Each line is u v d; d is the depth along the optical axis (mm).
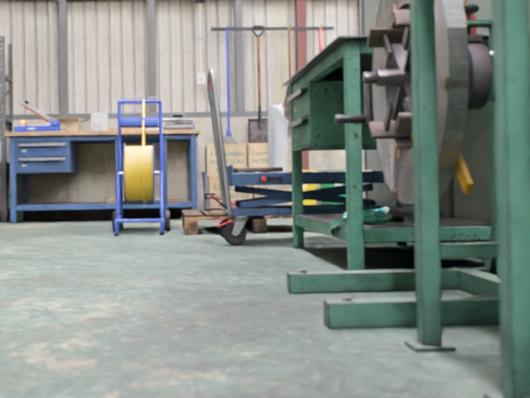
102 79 8360
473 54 2141
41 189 8210
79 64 8350
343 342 1701
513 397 1191
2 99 7784
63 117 8234
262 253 3869
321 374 1422
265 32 8477
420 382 1354
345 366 1480
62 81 8239
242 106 8331
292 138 4138
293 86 4100
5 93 8311
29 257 3882
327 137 3639
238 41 8340
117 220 5353
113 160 8253
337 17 8502
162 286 2688
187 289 2600
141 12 8394
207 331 1856
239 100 8330
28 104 8320
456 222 3103
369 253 3766
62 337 1814
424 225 1614
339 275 2460
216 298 2385
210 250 4097
